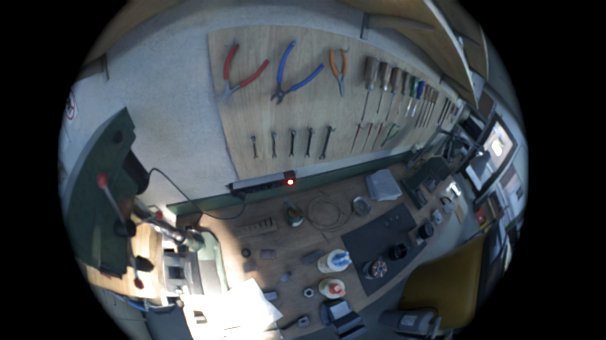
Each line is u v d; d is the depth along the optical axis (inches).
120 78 4.70
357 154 26.73
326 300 16.38
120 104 6.51
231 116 13.62
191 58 8.22
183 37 6.29
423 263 38.17
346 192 30.72
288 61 11.14
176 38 5.99
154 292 9.63
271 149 18.98
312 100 15.26
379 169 36.24
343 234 24.41
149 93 8.22
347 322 10.67
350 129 20.79
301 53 10.79
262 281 18.19
